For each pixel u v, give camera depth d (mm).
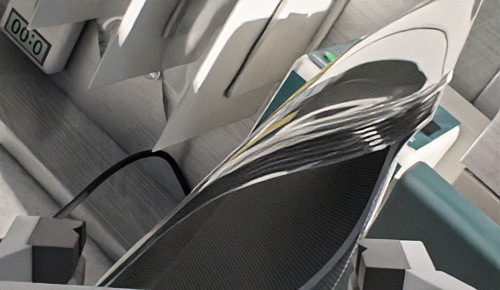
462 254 431
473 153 566
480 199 570
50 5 644
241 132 733
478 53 612
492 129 555
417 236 450
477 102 621
